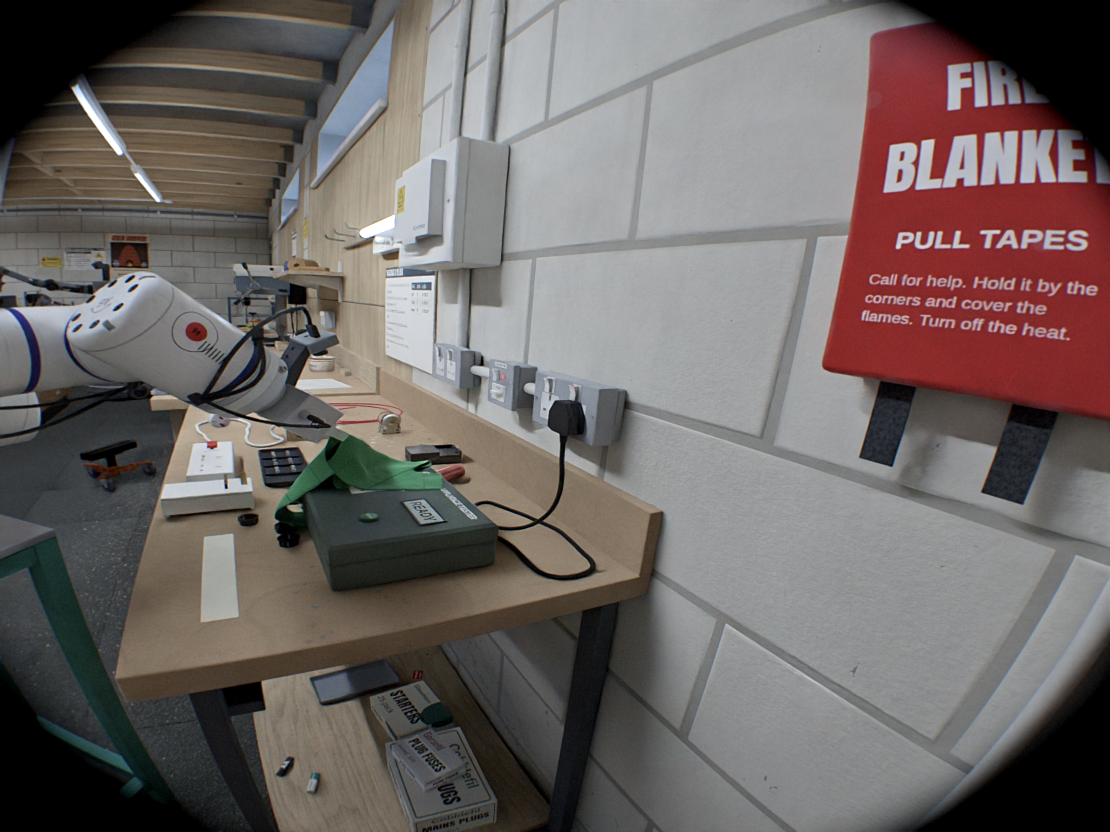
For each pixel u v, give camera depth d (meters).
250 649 0.428
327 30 1.730
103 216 5.289
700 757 0.559
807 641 0.438
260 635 0.449
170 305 0.418
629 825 0.687
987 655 0.315
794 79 0.393
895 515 0.370
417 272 1.236
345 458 0.668
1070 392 0.243
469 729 1.077
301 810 0.826
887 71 0.293
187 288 5.943
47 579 0.691
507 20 0.786
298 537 0.625
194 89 2.280
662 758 0.616
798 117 0.397
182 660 0.403
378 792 0.891
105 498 2.467
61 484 2.585
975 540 0.324
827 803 0.414
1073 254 0.233
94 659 0.769
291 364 0.563
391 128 1.382
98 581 1.745
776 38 0.397
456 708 1.139
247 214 5.968
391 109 1.377
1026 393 0.261
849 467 0.399
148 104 2.429
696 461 0.536
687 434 0.544
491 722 1.116
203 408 0.502
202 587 0.515
